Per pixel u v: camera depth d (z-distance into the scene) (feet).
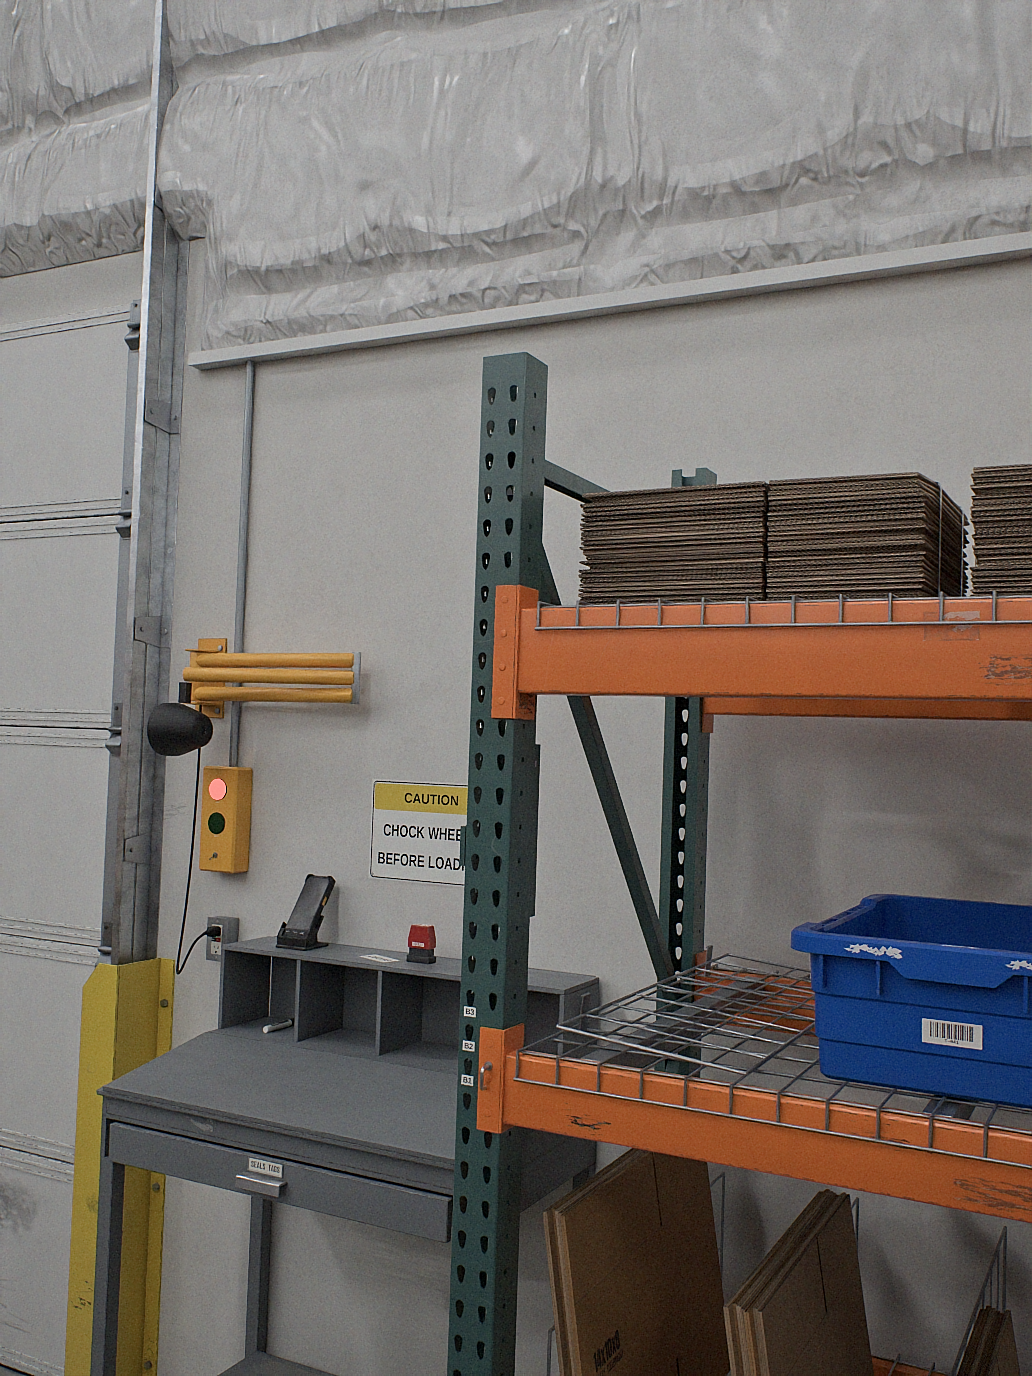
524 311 10.012
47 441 12.342
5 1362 11.957
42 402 12.402
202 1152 8.752
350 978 10.567
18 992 12.132
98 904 11.721
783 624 5.590
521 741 6.294
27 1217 11.925
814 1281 6.487
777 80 8.988
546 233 9.914
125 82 12.021
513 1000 6.248
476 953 6.243
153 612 11.686
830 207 8.949
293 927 10.411
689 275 9.467
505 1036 6.140
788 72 8.951
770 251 9.133
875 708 8.159
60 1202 11.743
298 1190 8.370
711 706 8.664
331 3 10.952
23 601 12.378
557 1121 5.997
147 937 11.656
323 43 11.050
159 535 11.744
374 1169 8.186
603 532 6.585
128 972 11.212
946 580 6.415
